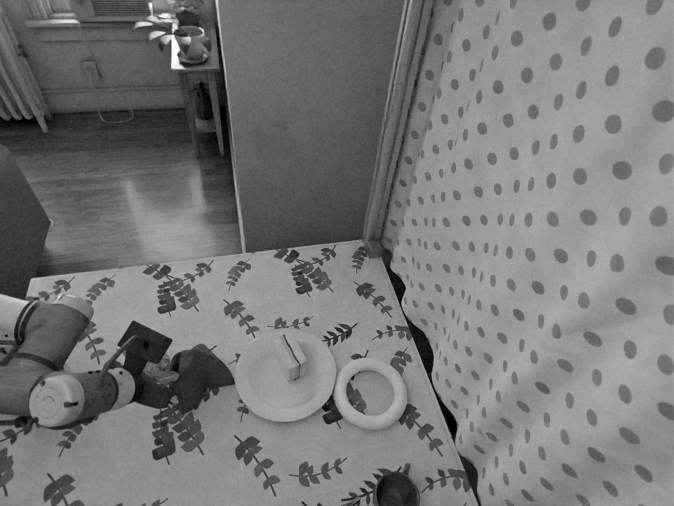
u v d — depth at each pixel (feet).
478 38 2.391
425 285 3.366
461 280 2.951
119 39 9.213
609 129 1.572
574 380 1.958
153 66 9.828
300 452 2.984
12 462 2.801
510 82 2.109
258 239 6.584
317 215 6.483
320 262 4.119
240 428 3.057
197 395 3.042
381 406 3.245
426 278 3.316
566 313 1.882
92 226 7.881
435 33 2.787
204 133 10.032
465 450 2.988
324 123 5.322
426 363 6.615
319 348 3.411
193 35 7.869
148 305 3.654
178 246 7.737
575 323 1.832
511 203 2.285
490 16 2.273
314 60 4.704
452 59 2.612
